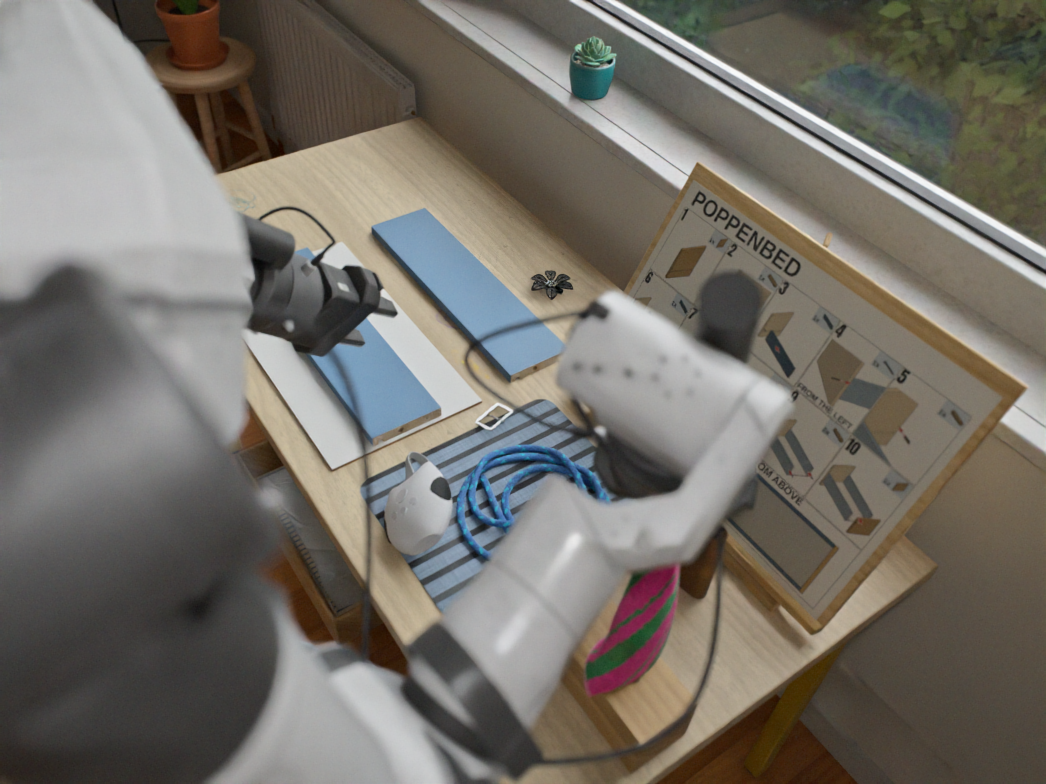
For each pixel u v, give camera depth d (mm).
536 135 1537
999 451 997
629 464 543
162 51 2266
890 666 1296
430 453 1109
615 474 630
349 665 456
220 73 2197
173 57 2235
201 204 331
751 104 1252
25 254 278
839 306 920
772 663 931
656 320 492
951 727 1237
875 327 894
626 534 450
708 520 448
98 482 192
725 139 1304
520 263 1390
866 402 901
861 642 1330
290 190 1503
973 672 1161
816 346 939
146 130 328
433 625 464
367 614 490
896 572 1017
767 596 974
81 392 193
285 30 2159
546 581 451
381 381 1167
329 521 1034
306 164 1562
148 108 365
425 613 955
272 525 220
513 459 1099
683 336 486
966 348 834
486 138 1686
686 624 959
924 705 1266
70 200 287
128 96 347
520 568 456
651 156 1282
